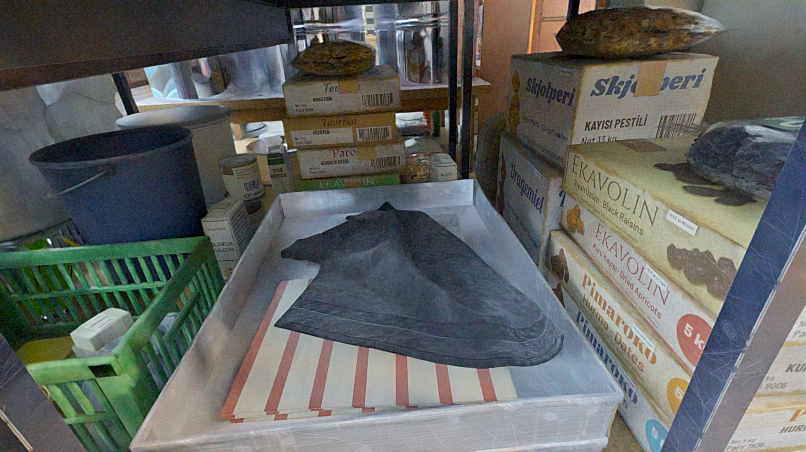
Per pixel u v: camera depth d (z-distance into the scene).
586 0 1.362
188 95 1.492
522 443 0.394
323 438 0.367
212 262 0.729
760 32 0.890
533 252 0.867
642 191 0.481
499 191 1.130
